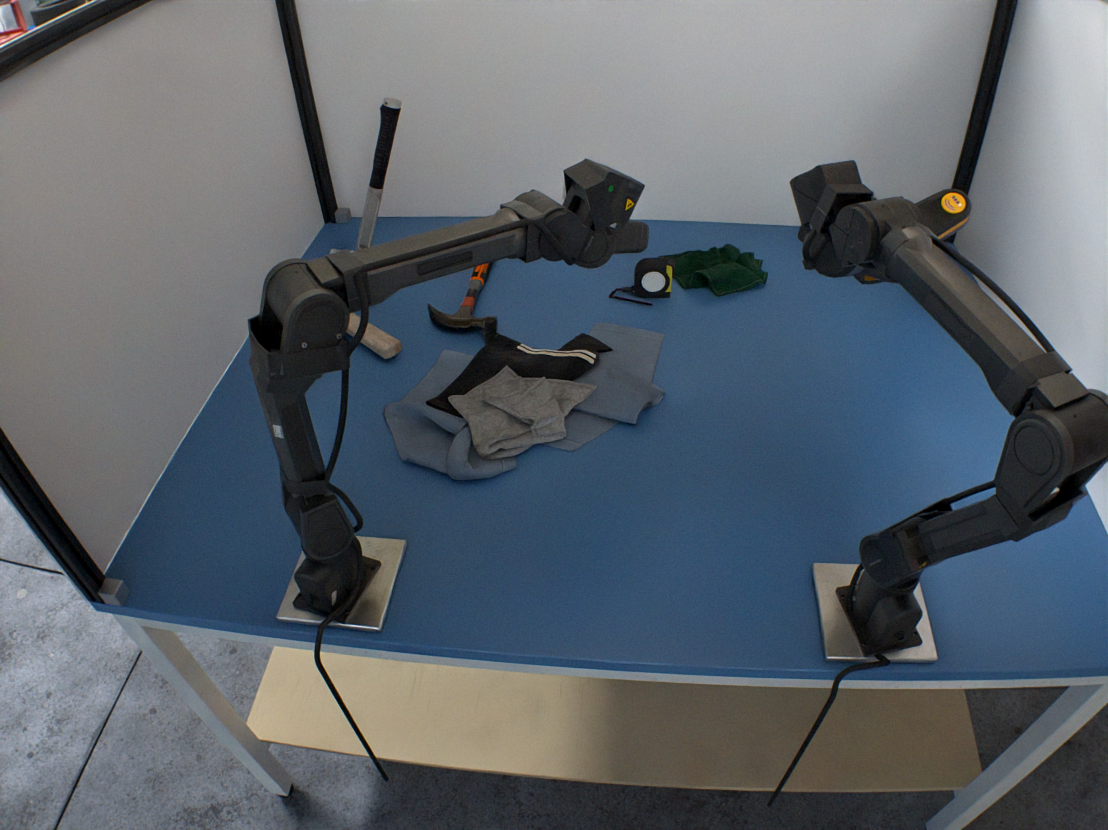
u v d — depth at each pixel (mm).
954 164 1448
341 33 1403
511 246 770
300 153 1531
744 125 1459
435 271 733
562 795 1476
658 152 1523
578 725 1357
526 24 1364
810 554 959
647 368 1249
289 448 752
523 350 1277
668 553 972
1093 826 1306
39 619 1803
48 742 1542
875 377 1216
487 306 1405
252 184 1339
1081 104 1002
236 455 1135
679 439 1126
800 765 1273
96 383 943
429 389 1227
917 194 1508
